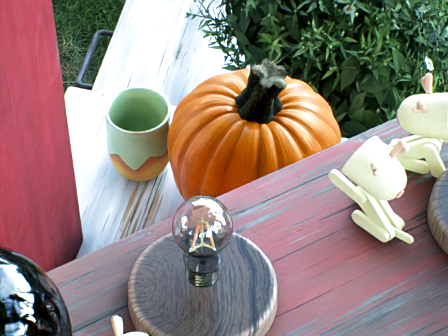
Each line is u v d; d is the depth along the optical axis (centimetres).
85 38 285.0
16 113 110.4
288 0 169.0
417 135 108.9
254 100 131.4
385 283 101.4
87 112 158.5
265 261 99.9
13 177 113.1
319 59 163.4
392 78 165.3
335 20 166.9
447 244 102.7
